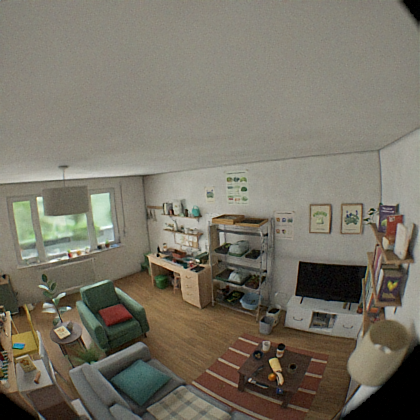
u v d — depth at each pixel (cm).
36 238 299.9
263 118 65.8
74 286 336.0
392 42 14.3
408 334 33.7
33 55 18.9
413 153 68.6
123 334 200.0
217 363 171.4
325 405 71.2
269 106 53.2
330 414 58.0
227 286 323.9
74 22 15.9
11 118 36.5
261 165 281.9
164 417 76.2
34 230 298.8
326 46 21.7
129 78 33.2
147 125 66.8
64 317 249.2
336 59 24.5
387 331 48.9
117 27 18.9
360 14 12.4
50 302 285.6
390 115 47.6
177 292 361.3
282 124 74.1
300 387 106.4
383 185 153.6
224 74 34.7
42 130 52.0
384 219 112.7
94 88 34.4
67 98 35.8
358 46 19.0
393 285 68.8
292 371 104.4
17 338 128.9
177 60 29.0
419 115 39.3
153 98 44.3
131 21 18.3
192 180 379.8
